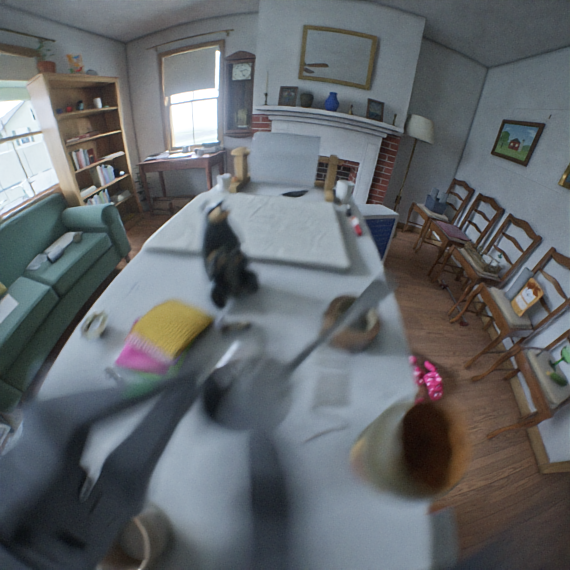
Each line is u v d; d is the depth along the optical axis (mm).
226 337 372
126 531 111
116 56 1019
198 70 1397
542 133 606
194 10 796
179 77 1436
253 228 624
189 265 512
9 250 711
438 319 1406
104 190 1568
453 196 1936
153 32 982
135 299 412
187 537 129
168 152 2112
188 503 165
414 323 1366
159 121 1833
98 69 936
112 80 1002
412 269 1869
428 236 2428
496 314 905
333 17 803
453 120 1407
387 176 1833
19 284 731
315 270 533
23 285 732
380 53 973
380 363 351
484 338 1267
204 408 79
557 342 585
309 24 878
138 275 470
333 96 1274
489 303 985
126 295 417
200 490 182
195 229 605
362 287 500
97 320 340
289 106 1350
